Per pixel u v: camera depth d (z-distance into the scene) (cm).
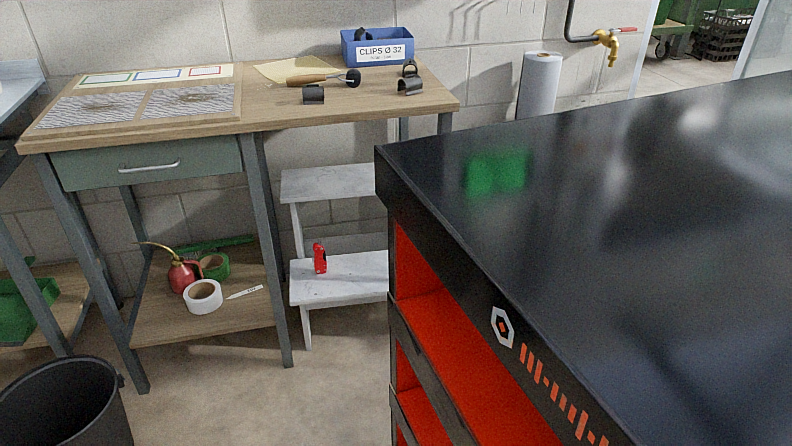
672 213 56.0
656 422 34.6
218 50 151.4
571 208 57.1
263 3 147.2
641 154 68.0
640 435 33.8
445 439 87.7
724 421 34.6
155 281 166.9
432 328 77.4
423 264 80.6
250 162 121.9
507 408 65.8
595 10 170.9
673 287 46.0
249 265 173.3
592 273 47.7
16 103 126.8
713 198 58.5
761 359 39.0
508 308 45.3
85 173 114.2
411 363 80.0
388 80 137.3
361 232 199.7
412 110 121.7
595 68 183.0
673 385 37.1
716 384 37.2
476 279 50.1
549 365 41.0
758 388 36.8
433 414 91.8
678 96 85.6
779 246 50.8
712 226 53.9
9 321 147.9
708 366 38.5
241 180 176.1
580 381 37.6
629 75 187.8
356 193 157.5
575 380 38.1
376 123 175.7
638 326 42.0
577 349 40.1
